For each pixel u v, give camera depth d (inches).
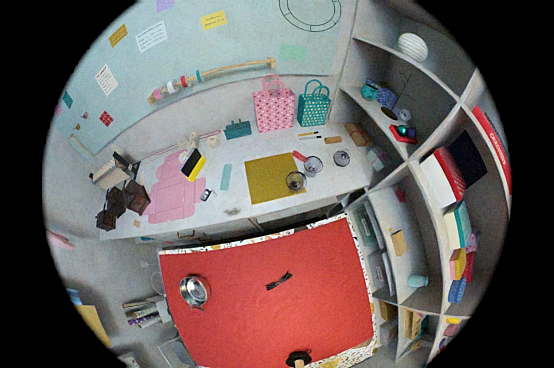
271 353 13.65
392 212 25.60
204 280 20.48
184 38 9.62
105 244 18.67
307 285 20.97
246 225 30.76
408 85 16.38
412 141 16.46
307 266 22.59
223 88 22.45
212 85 20.43
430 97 12.31
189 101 22.13
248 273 22.07
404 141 16.77
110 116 12.75
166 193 23.73
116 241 24.33
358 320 16.23
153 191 24.01
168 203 22.78
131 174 26.39
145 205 21.74
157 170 26.40
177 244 47.41
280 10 9.12
